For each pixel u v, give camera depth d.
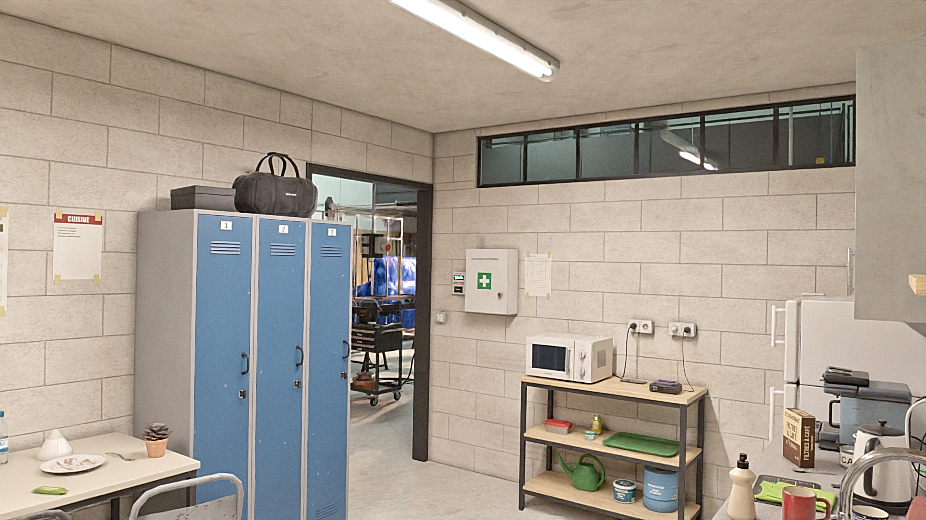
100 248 2.922
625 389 3.646
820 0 2.324
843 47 2.817
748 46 2.846
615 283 4.098
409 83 3.583
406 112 4.296
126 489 2.335
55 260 2.762
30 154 2.675
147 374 2.981
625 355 4.052
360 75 3.441
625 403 4.043
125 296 3.022
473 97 3.866
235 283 2.952
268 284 3.106
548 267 4.381
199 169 3.337
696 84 3.476
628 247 4.051
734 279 3.673
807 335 2.698
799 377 2.724
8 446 2.614
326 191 13.335
